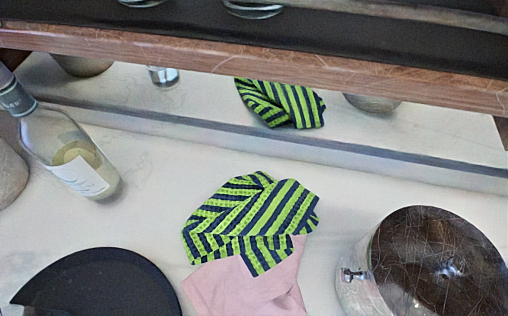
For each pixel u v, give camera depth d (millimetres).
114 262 444
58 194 517
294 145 511
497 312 253
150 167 548
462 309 254
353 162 516
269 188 477
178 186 525
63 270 434
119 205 504
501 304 257
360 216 488
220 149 571
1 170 462
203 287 424
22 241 467
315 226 465
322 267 441
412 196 507
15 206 504
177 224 483
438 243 289
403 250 287
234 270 433
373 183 524
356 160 508
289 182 498
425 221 305
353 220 484
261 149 546
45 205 505
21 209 500
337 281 410
